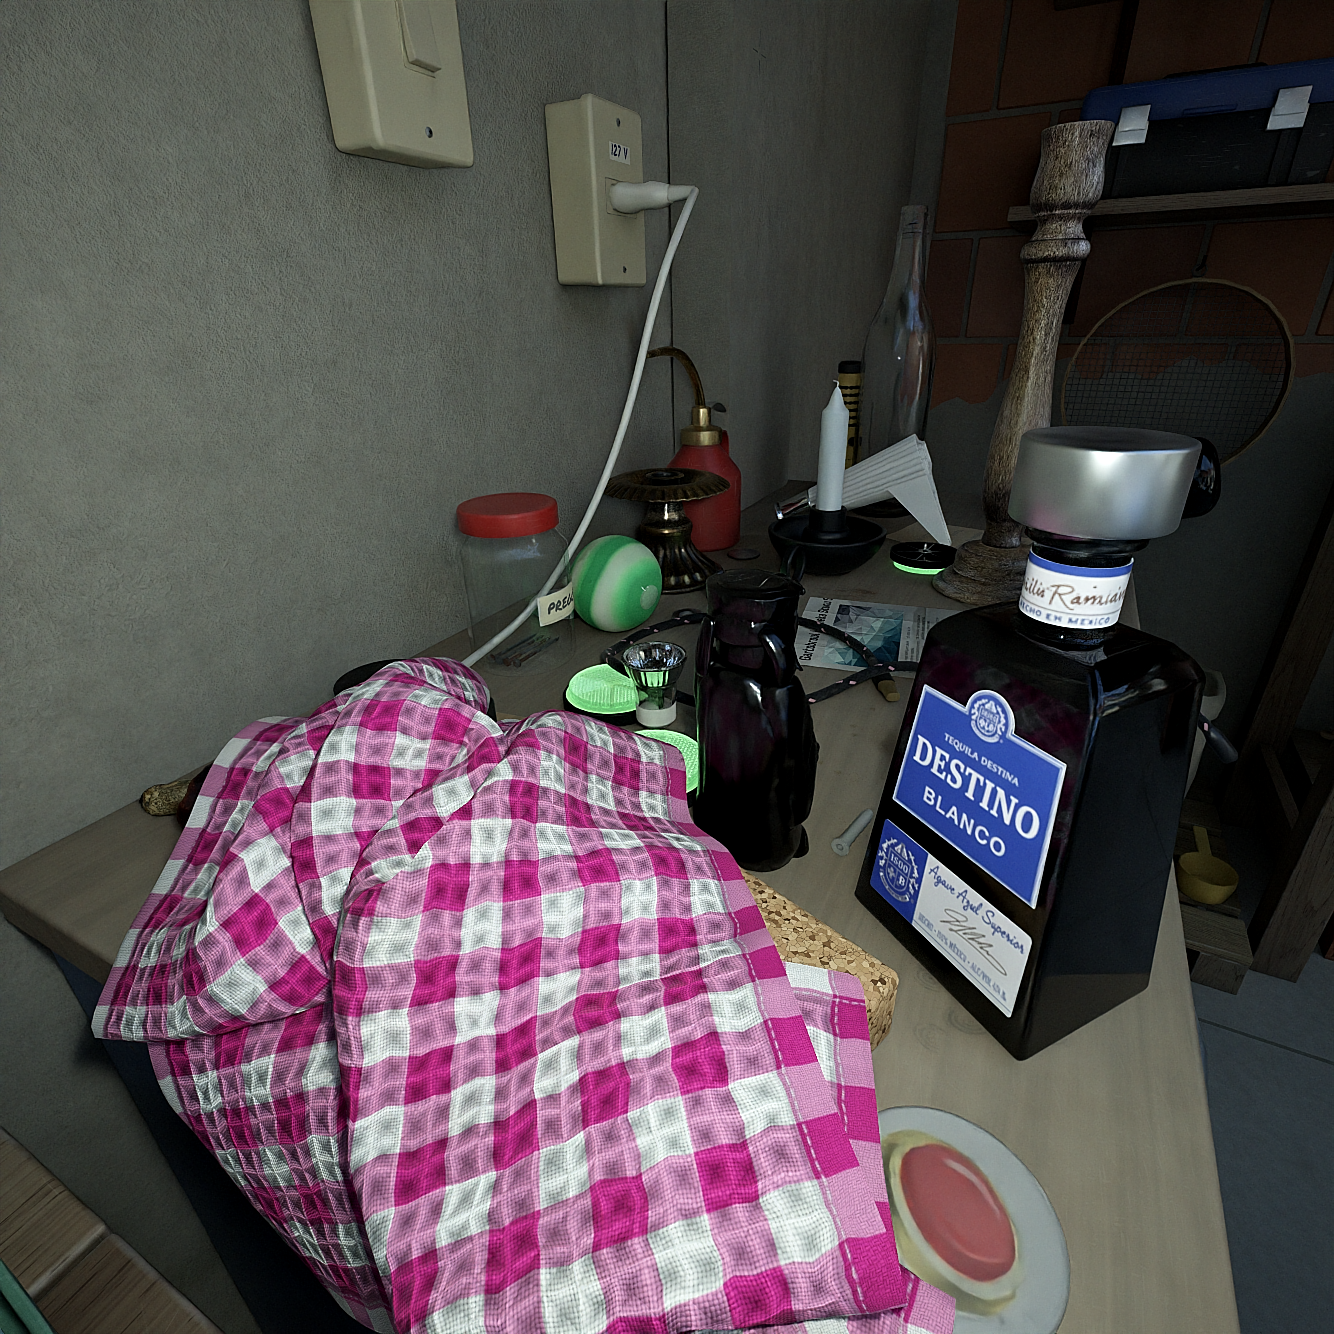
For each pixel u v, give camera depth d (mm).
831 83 1009
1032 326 501
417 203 445
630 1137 173
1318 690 1525
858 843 317
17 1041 338
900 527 767
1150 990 247
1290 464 1398
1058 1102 213
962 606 563
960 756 220
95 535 327
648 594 500
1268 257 1302
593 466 669
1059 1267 170
